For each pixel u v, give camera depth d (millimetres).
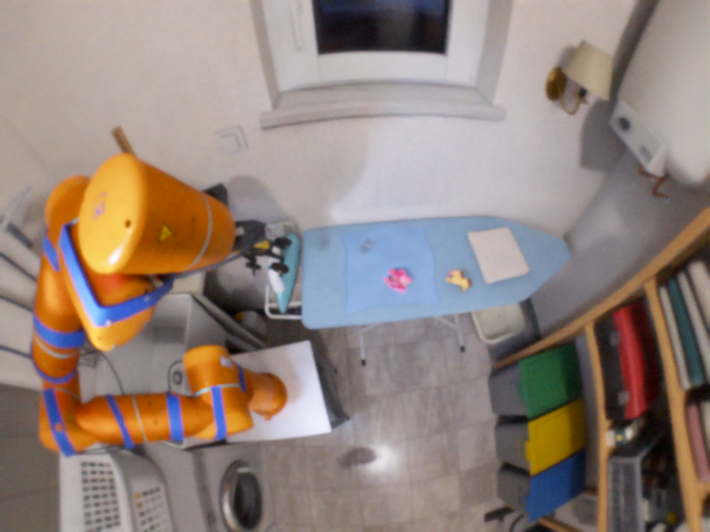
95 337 154
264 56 504
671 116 208
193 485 530
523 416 1272
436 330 1693
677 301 311
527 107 606
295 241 954
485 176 871
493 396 1389
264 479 1160
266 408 733
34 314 151
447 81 667
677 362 279
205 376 477
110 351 759
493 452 1253
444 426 1383
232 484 766
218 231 278
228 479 778
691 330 254
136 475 396
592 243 1027
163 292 244
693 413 184
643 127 303
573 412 902
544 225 1151
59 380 185
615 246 849
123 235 139
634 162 618
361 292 889
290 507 1126
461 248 959
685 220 388
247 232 383
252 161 748
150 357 1030
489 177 875
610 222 868
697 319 233
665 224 501
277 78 628
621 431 430
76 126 406
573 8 265
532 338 1608
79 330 217
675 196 421
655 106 240
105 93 379
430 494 1155
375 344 1668
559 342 1281
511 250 928
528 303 1707
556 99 545
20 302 240
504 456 1122
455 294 872
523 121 653
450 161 812
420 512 1090
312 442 1367
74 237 156
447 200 977
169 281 245
